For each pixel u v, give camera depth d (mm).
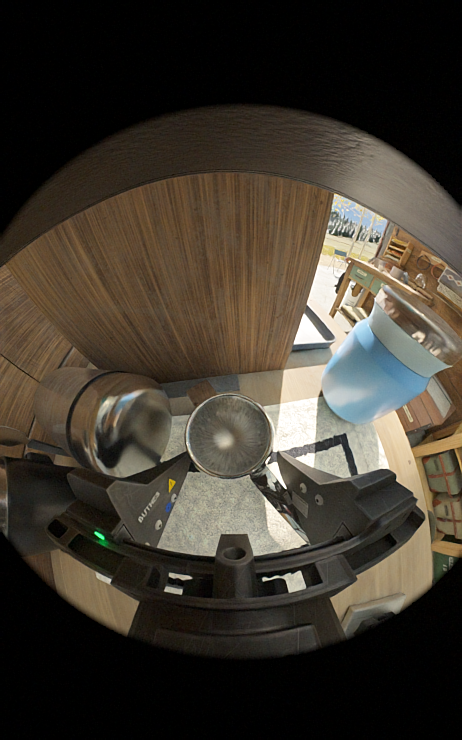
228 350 153
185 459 94
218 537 90
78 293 62
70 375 80
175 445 141
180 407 171
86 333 93
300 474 72
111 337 107
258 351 161
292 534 89
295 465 80
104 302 77
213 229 57
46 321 120
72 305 67
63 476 61
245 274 86
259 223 56
